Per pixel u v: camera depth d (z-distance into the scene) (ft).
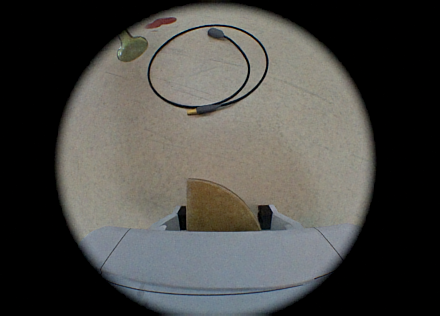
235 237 0.277
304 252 0.227
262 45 0.602
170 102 0.575
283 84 0.564
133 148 0.560
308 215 0.458
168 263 0.223
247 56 0.607
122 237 0.277
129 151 0.559
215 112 0.561
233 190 0.496
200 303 0.166
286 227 0.329
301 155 0.501
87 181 0.550
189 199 0.403
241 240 0.269
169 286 0.187
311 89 0.550
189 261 0.227
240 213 0.390
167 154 0.542
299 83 0.559
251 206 0.481
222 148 0.529
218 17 0.686
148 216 0.501
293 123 0.527
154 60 0.648
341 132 0.504
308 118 0.526
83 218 0.519
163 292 0.180
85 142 0.590
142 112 0.590
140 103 0.601
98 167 0.558
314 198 0.467
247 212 0.390
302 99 0.544
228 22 0.669
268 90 0.563
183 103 0.581
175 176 0.523
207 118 0.559
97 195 0.533
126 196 0.523
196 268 0.214
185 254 0.241
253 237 0.274
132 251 0.244
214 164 0.520
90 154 0.574
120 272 0.198
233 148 0.526
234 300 0.169
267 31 0.636
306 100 0.542
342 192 0.461
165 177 0.525
